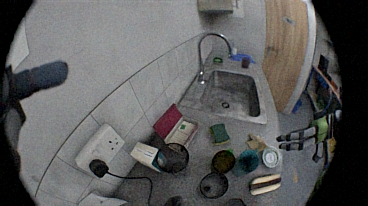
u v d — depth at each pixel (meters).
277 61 0.924
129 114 0.336
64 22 0.098
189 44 0.635
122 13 0.218
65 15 0.090
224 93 0.883
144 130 0.419
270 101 0.492
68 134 0.165
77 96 0.183
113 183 0.289
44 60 0.090
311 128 0.076
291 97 1.010
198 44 0.577
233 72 0.802
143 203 0.261
